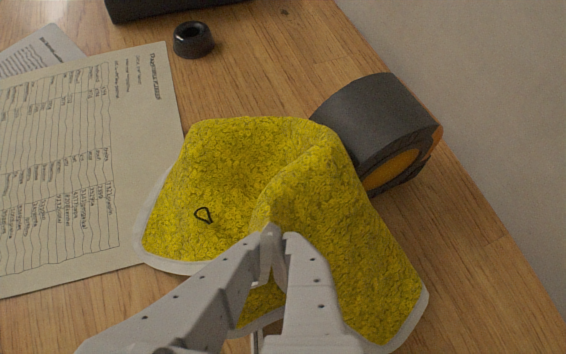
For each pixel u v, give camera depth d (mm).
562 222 195
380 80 173
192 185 190
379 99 166
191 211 190
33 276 189
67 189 218
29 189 217
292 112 264
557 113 178
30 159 229
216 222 185
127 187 222
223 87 274
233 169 192
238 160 193
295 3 338
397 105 164
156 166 231
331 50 303
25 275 189
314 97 273
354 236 151
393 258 176
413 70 290
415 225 221
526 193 217
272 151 196
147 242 200
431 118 167
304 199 134
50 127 244
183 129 251
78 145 236
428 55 266
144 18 316
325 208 139
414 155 189
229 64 288
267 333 184
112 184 222
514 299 199
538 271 224
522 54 187
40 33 301
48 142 237
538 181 205
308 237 138
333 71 290
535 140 198
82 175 224
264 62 291
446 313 194
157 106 258
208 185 189
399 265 180
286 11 330
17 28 307
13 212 208
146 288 193
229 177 192
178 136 245
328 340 57
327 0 344
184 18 317
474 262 210
